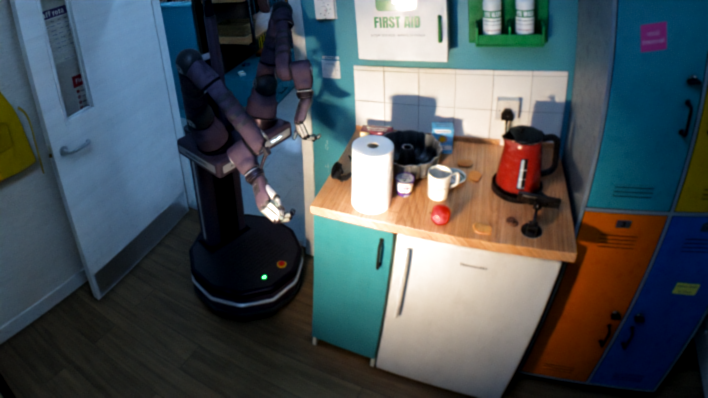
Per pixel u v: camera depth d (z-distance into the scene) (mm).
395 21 1341
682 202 493
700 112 471
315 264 1313
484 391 827
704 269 401
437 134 1295
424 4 1252
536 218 817
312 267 1872
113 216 2088
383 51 1396
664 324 465
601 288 657
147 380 1413
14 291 1808
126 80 2231
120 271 2096
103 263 2005
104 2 2136
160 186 2411
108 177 2081
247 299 1593
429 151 1288
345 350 1323
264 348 1460
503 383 778
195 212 2610
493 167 1105
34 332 1768
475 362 862
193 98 1455
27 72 1792
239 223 1984
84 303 1949
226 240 1943
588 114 794
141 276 2101
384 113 1555
